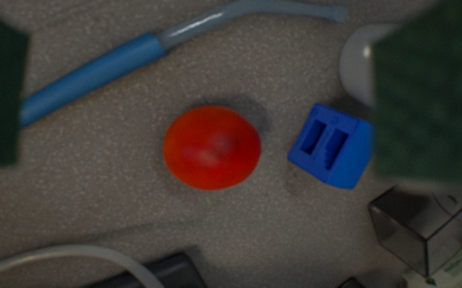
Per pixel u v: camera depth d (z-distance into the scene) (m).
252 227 0.297
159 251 0.272
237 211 0.284
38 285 0.245
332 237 0.341
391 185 0.345
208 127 0.201
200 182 0.208
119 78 0.211
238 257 0.305
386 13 0.262
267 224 0.301
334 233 0.340
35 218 0.225
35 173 0.214
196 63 0.225
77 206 0.233
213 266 0.299
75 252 0.246
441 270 0.413
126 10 0.196
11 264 0.230
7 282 0.234
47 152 0.212
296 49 0.246
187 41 0.217
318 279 0.363
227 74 0.235
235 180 0.212
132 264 0.268
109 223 0.247
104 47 0.200
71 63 0.197
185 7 0.208
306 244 0.331
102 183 0.233
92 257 0.253
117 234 0.253
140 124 0.227
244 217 0.289
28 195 0.217
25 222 0.223
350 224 0.344
